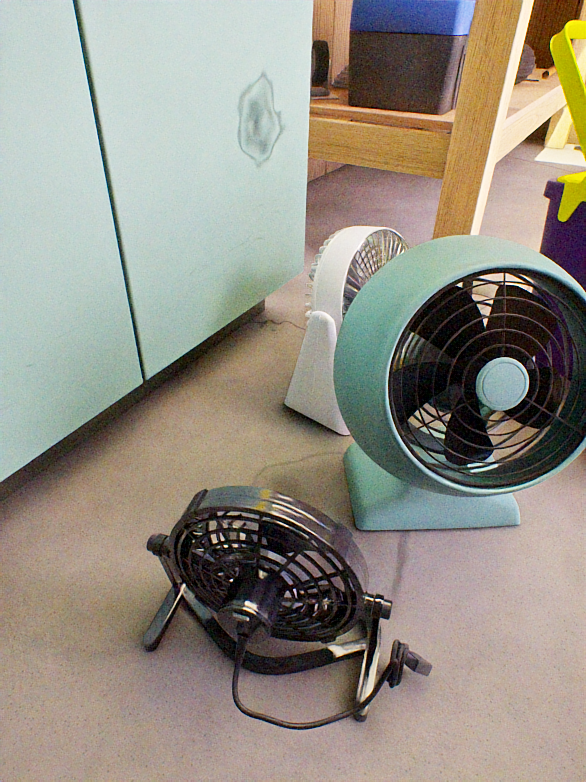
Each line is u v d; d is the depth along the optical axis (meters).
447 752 0.355
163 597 0.441
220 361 0.735
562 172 1.670
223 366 0.725
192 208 0.539
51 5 0.354
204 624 0.416
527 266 0.358
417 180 1.547
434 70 0.942
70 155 0.400
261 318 0.840
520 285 0.968
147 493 0.534
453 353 0.419
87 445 0.589
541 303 0.408
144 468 0.563
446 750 0.356
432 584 0.458
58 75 0.373
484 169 0.881
